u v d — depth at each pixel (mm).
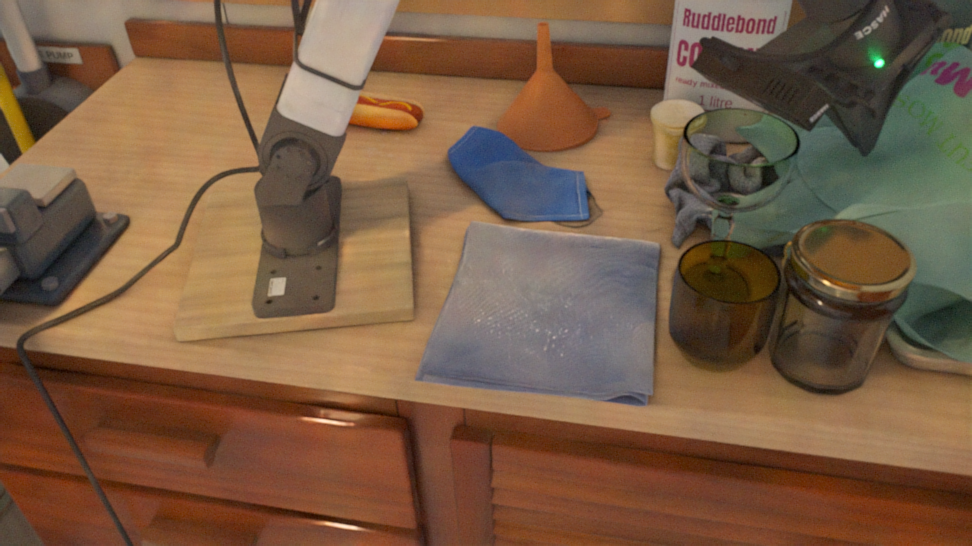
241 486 829
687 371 660
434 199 855
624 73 1013
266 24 1090
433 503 817
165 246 810
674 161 873
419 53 1051
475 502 765
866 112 694
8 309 746
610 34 1004
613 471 695
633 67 1006
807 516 695
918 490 657
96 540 973
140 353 720
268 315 698
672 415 635
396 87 1048
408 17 1043
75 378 783
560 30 1014
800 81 591
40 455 870
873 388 639
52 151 956
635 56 996
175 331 696
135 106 1033
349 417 735
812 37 622
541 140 917
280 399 757
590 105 995
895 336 646
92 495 904
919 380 644
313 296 705
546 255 763
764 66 621
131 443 766
